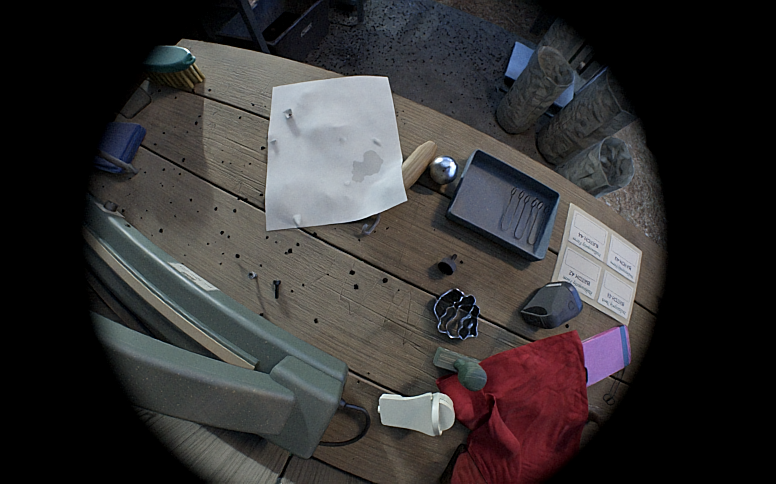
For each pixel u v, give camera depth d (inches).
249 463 8.65
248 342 9.47
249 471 8.21
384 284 12.18
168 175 13.21
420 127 13.93
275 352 9.43
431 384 11.26
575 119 38.69
